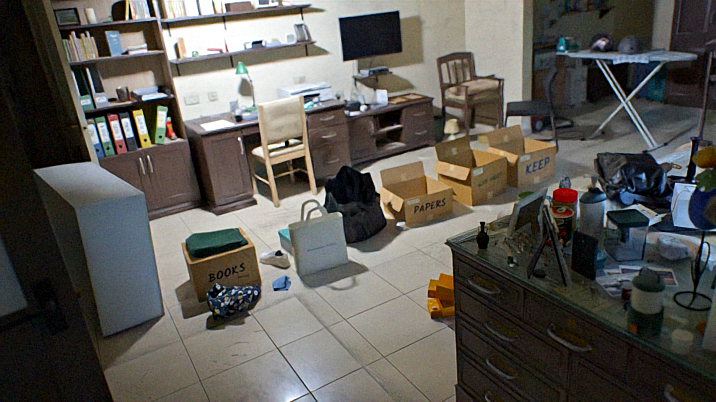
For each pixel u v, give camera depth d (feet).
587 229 5.547
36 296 4.154
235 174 14.797
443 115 19.956
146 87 14.859
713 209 3.574
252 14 15.925
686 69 20.356
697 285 4.561
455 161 14.659
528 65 18.471
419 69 19.660
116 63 14.305
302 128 14.848
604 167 9.730
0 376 4.139
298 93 15.861
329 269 11.210
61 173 10.976
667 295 4.846
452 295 8.843
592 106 22.578
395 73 19.158
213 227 14.041
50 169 11.350
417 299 9.782
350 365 8.212
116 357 9.010
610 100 23.300
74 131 12.531
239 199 15.108
